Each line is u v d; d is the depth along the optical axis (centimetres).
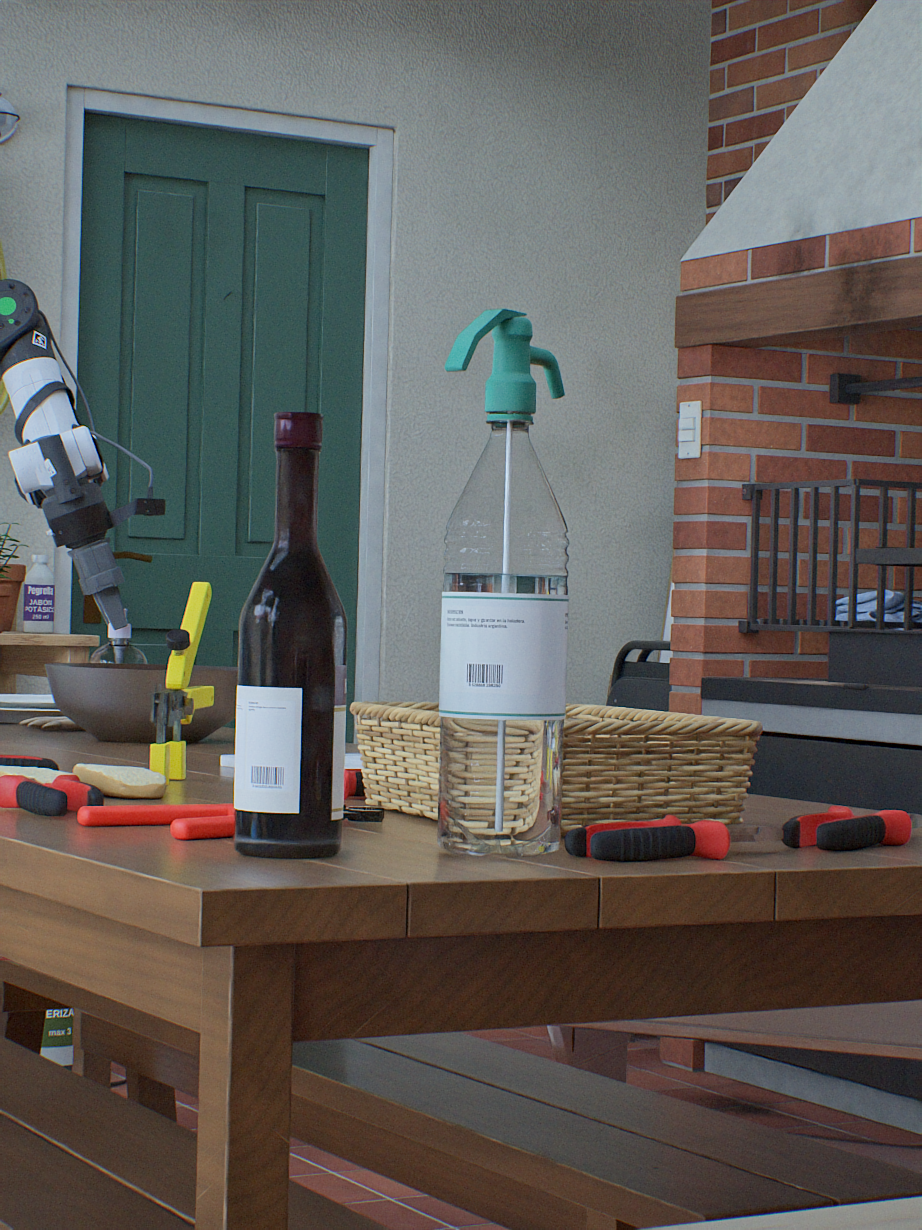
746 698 500.0
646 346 634.4
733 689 503.8
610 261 628.7
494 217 612.1
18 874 178.5
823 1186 211.3
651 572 636.1
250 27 579.5
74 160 560.6
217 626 583.2
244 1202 157.6
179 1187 204.8
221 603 583.6
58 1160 213.5
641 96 632.5
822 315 480.7
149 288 574.3
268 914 153.7
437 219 604.4
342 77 591.3
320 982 160.8
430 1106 240.9
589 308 625.9
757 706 497.5
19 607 554.3
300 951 160.1
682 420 519.2
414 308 601.6
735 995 176.8
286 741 170.5
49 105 556.0
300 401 593.4
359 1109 248.5
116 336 569.9
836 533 493.5
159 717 233.1
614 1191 210.5
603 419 628.4
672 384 638.4
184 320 578.6
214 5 575.0
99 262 567.6
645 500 634.9
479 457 611.0
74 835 183.9
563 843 187.8
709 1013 175.8
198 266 581.0
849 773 473.5
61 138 557.5
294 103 585.3
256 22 580.3
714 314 511.3
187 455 580.3
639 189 632.6
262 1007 158.0
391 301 599.3
